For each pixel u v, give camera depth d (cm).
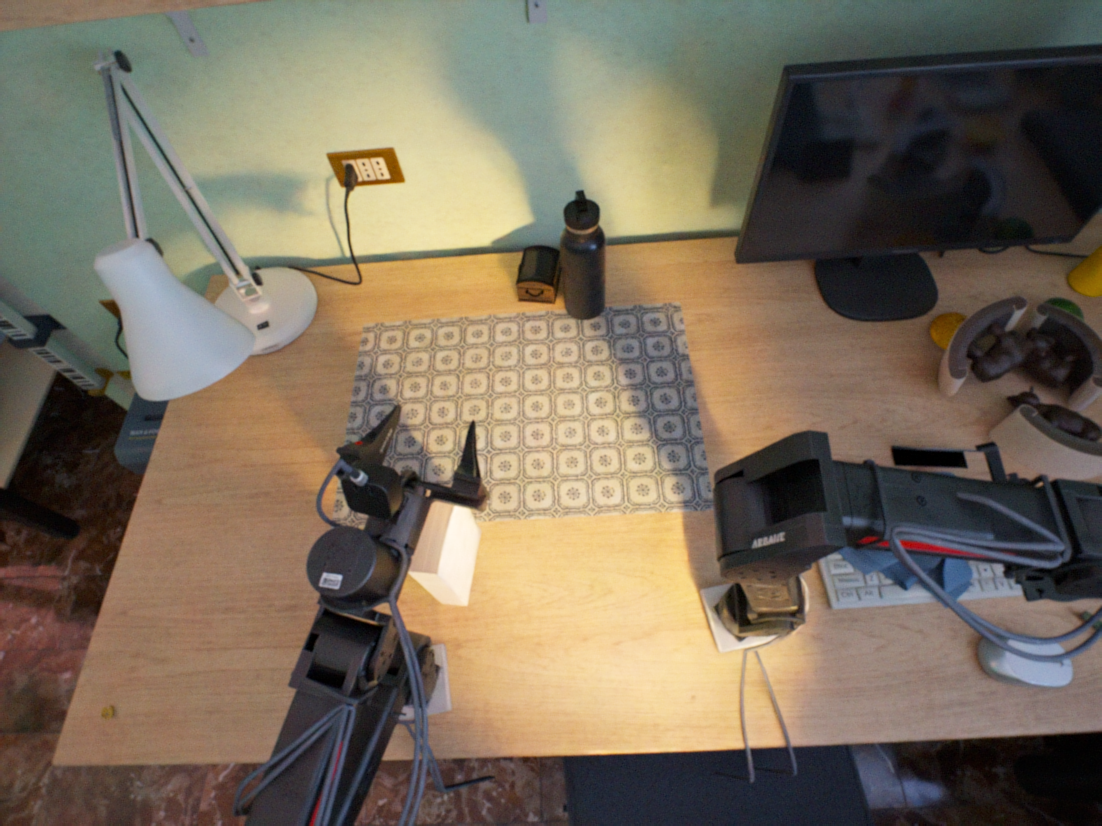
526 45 85.3
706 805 92.5
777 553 41.7
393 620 56.0
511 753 73.8
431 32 83.3
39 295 127.4
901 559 39.8
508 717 75.9
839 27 84.1
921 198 86.0
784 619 66.0
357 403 101.0
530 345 104.5
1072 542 42.3
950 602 39.6
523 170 103.9
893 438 91.1
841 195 85.2
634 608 81.4
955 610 39.7
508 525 88.6
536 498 90.3
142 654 82.9
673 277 110.0
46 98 89.4
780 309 104.7
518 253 115.7
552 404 98.3
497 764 137.2
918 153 79.3
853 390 95.7
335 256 120.4
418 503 60.5
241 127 94.9
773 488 47.1
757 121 96.8
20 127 93.3
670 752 96.0
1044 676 71.3
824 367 98.2
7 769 143.3
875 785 129.9
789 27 83.9
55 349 136.1
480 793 134.6
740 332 102.8
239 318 108.6
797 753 93.7
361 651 53.4
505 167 103.2
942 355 97.8
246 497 93.8
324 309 112.1
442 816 132.9
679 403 96.7
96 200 106.3
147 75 87.0
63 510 177.7
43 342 132.1
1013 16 83.0
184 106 91.5
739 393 96.9
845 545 39.0
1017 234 92.7
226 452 98.2
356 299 112.8
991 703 72.7
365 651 53.4
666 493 89.2
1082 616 76.1
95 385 148.0
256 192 106.1
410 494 60.2
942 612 78.3
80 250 116.6
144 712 79.0
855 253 95.6
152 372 67.1
